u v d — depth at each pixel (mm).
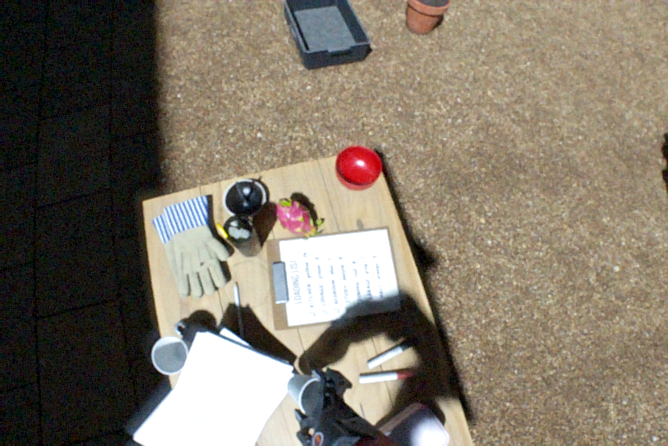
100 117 1733
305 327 779
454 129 1923
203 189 861
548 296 1663
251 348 686
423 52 2109
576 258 1747
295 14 2105
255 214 853
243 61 1949
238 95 1860
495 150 1917
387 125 1882
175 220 797
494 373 1508
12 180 1564
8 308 1368
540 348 1566
